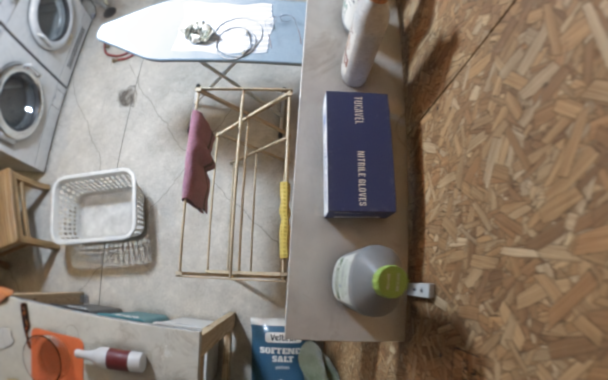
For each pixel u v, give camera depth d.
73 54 2.294
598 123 0.216
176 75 2.371
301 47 1.462
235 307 2.037
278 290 2.074
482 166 0.411
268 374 1.844
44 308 1.132
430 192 0.584
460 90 0.477
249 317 2.027
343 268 0.503
